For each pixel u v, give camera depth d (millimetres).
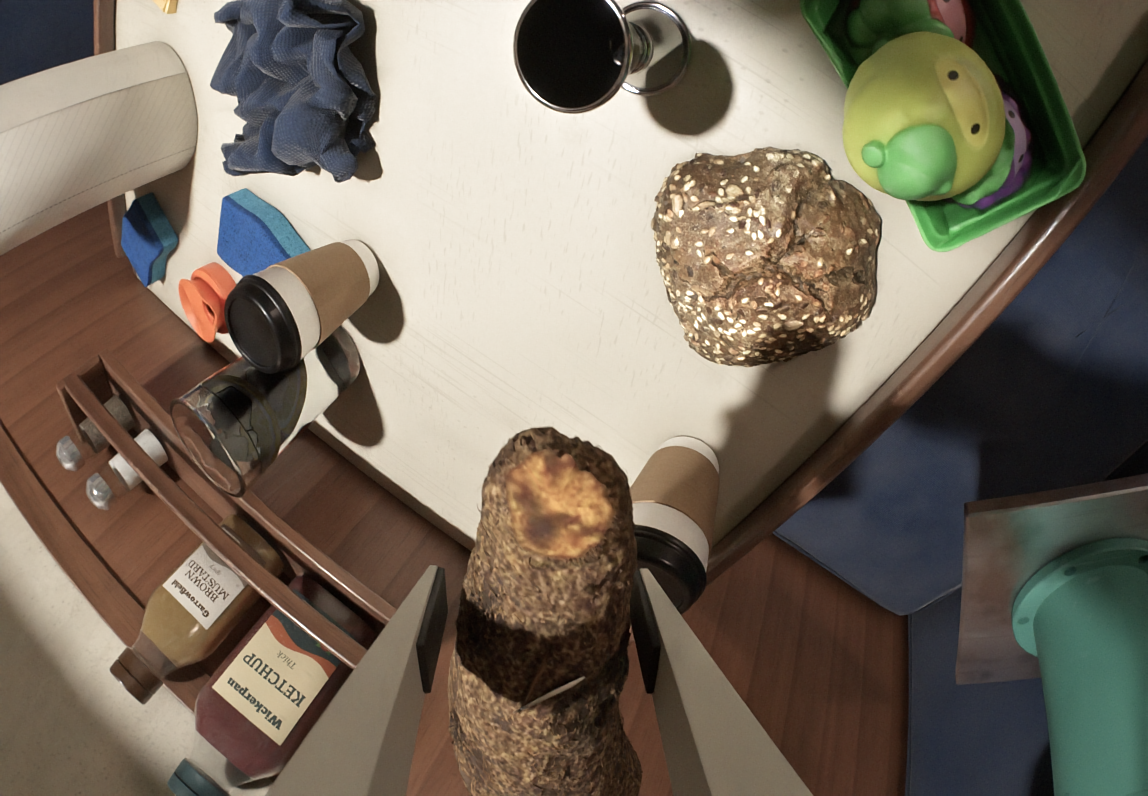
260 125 299
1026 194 163
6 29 398
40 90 228
